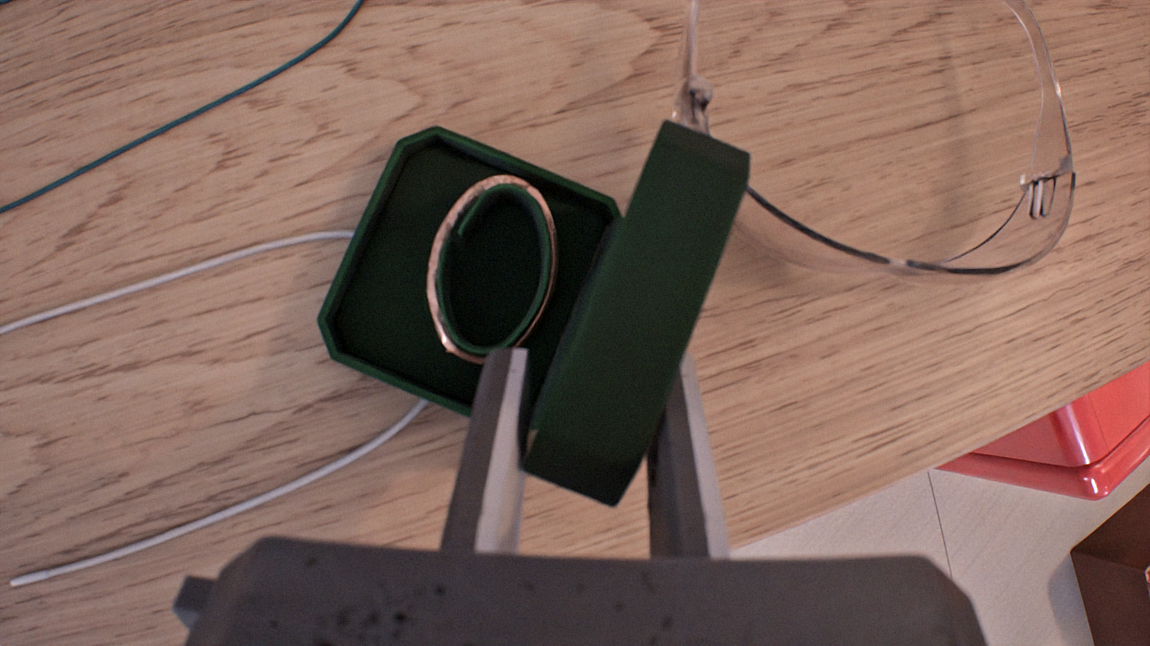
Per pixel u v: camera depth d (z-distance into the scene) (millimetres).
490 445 116
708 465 112
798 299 223
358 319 200
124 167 203
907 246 229
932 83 237
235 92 208
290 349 205
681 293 123
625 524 210
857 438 221
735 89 227
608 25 225
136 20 208
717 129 225
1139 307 239
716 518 101
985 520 1115
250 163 208
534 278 206
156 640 191
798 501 217
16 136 200
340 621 75
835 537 1083
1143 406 626
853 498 219
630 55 225
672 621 76
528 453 123
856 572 80
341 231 207
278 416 202
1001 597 1106
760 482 216
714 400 217
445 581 80
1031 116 241
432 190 205
